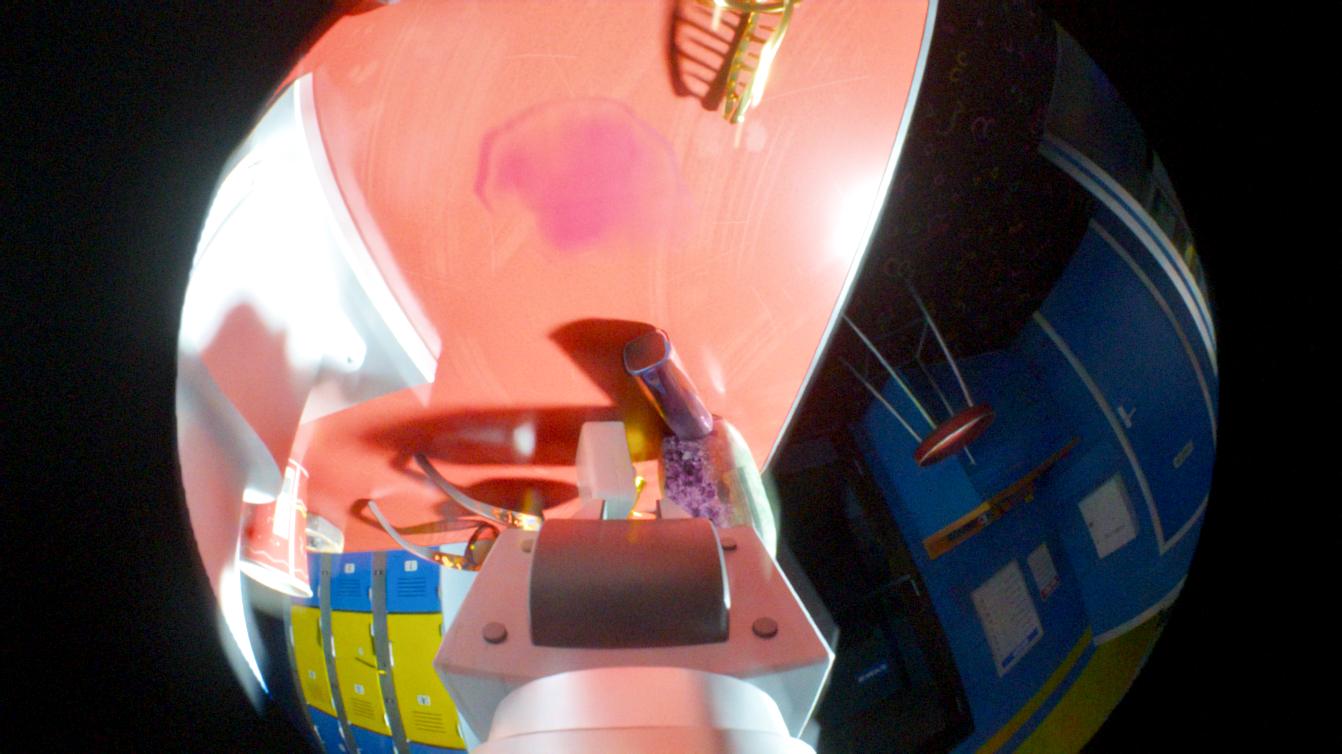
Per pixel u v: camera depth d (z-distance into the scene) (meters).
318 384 0.136
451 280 0.149
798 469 2.099
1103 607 1.204
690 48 0.100
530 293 0.170
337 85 0.053
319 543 0.261
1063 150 0.723
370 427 0.200
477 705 0.056
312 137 0.060
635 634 0.070
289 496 0.173
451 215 0.125
